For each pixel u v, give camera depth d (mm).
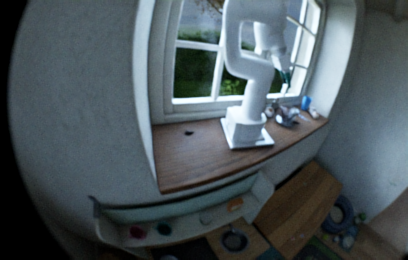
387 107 694
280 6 251
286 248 368
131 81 149
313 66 915
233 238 450
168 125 457
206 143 424
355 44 718
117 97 139
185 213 322
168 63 404
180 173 290
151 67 361
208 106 572
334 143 1207
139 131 183
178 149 366
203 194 366
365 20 771
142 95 247
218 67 529
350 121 1058
